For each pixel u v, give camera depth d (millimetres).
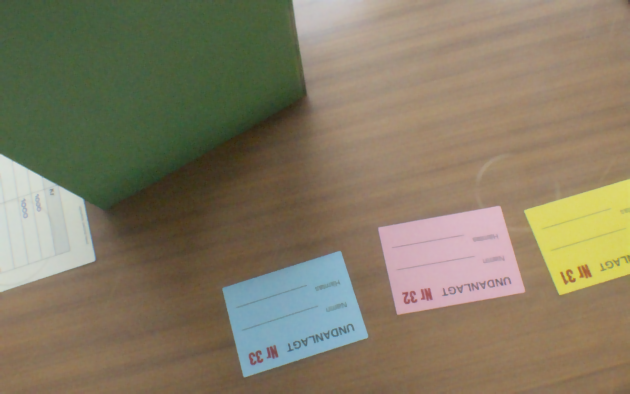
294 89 434
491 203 420
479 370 386
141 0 262
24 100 277
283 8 331
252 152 444
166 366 399
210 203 433
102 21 260
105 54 281
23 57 252
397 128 443
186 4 282
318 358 394
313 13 479
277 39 357
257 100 415
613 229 408
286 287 409
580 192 418
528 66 452
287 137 446
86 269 424
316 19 477
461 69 454
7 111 277
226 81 367
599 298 395
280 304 406
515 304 397
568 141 431
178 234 427
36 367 404
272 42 357
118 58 289
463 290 401
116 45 279
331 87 457
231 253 420
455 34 464
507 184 423
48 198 442
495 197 421
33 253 429
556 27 460
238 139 448
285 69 398
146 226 431
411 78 455
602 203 414
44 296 419
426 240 413
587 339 387
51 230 434
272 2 320
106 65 288
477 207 420
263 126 450
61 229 433
